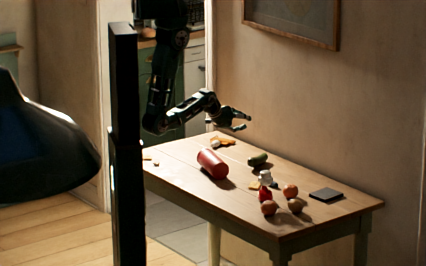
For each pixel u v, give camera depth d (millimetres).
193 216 6403
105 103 6253
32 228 6250
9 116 2162
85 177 2174
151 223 6313
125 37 4245
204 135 5319
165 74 4365
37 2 6638
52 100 6728
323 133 4793
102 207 6460
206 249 5984
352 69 4566
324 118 4768
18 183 2085
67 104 6585
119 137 4365
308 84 4807
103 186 6402
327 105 4735
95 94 6252
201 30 6709
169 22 4305
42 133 2160
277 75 4963
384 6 4344
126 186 4420
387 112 4452
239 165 4940
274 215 4416
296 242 4347
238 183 4739
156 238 6120
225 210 4472
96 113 6286
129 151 4377
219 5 5200
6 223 6315
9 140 2122
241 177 4804
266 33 4965
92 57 6195
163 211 6474
